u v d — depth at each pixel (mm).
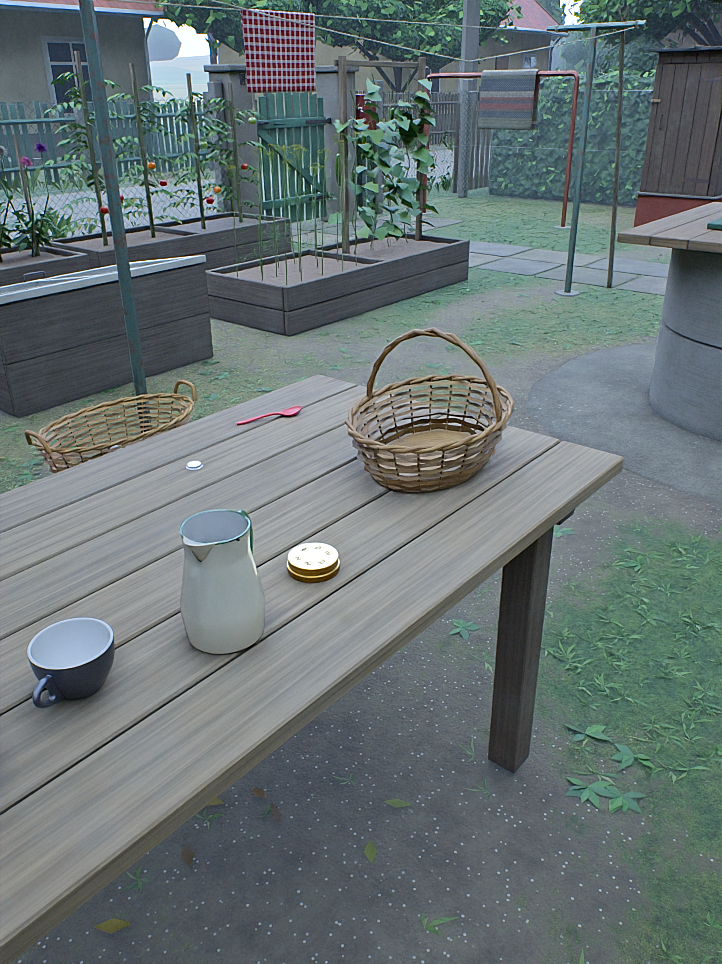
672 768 1802
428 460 1336
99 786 826
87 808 801
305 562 1166
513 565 1578
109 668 940
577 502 1411
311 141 8406
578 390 3995
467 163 10578
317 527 1303
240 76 7321
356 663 996
